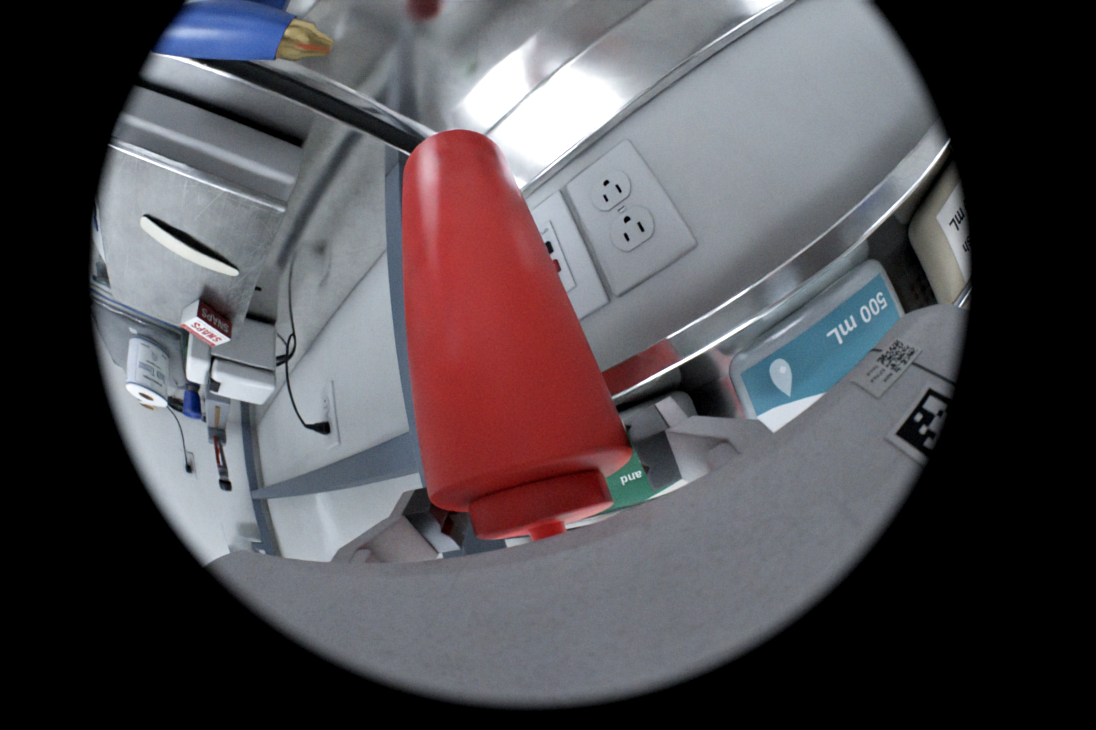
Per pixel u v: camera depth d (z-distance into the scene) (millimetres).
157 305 283
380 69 292
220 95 228
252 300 496
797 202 190
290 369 730
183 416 812
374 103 320
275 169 276
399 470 263
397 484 380
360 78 292
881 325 87
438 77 320
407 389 271
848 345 95
